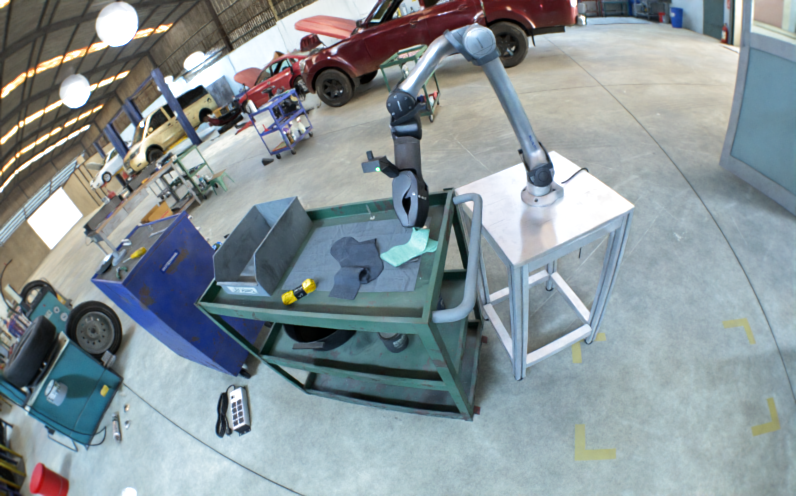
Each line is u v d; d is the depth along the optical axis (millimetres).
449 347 873
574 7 3327
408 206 720
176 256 1183
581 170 821
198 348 1241
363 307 661
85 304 1948
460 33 551
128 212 3129
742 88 1029
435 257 646
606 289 863
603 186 742
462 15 3892
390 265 729
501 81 589
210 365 1453
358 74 5026
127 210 3115
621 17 6674
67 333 1734
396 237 798
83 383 1531
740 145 1227
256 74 9535
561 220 709
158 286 1086
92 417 1522
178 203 4262
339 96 5409
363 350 960
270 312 686
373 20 9664
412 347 914
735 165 1320
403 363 882
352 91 5332
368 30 4415
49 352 1345
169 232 1155
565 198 760
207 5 9757
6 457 1206
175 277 1171
